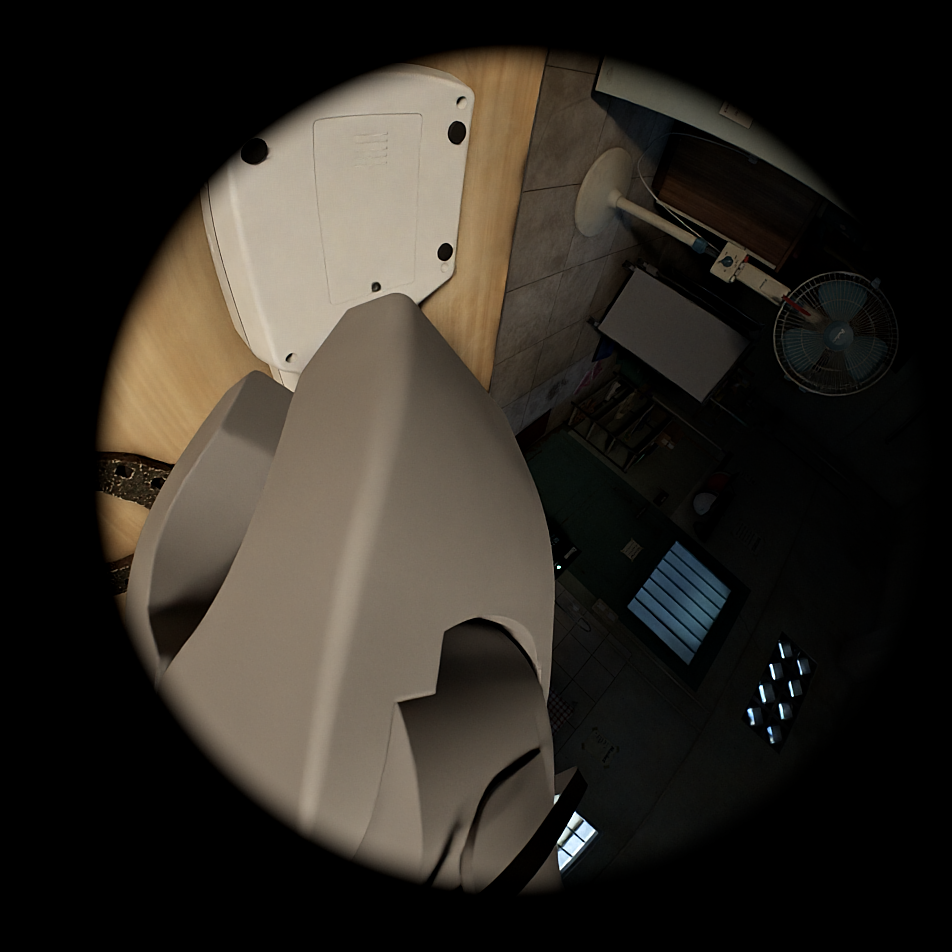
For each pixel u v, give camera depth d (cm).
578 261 176.5
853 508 345.6
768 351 384.6
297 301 15.8
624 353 326.9
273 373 20.9
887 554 320.2
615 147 134.3
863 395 334.1
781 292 122.7
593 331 248.7
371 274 17.7
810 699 231.7
